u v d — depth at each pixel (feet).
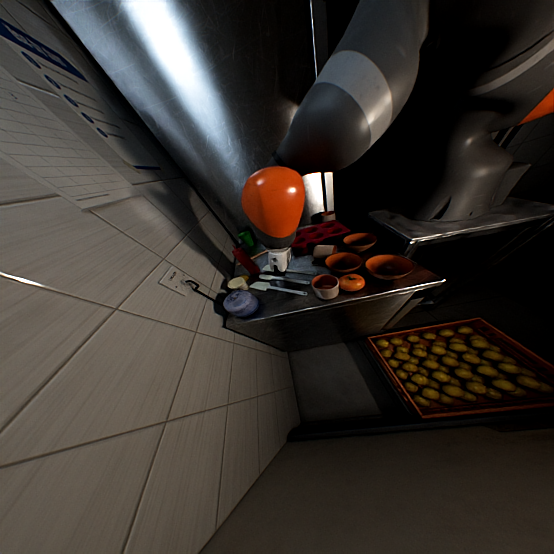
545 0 0.491
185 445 0.882
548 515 0.696
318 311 1.571
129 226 1.113
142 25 1.280
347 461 1.346
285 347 3.014
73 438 0.556
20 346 0.532
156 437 0.775
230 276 2.416
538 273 3.501
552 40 0.694
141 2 1.206
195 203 2.298
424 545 0.651
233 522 0.898
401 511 0.816
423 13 0.566
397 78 0.550
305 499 0.991
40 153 0.797
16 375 0.505
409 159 3.595
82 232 0.833
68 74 1.146
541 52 0.731
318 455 1.521
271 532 0.805
